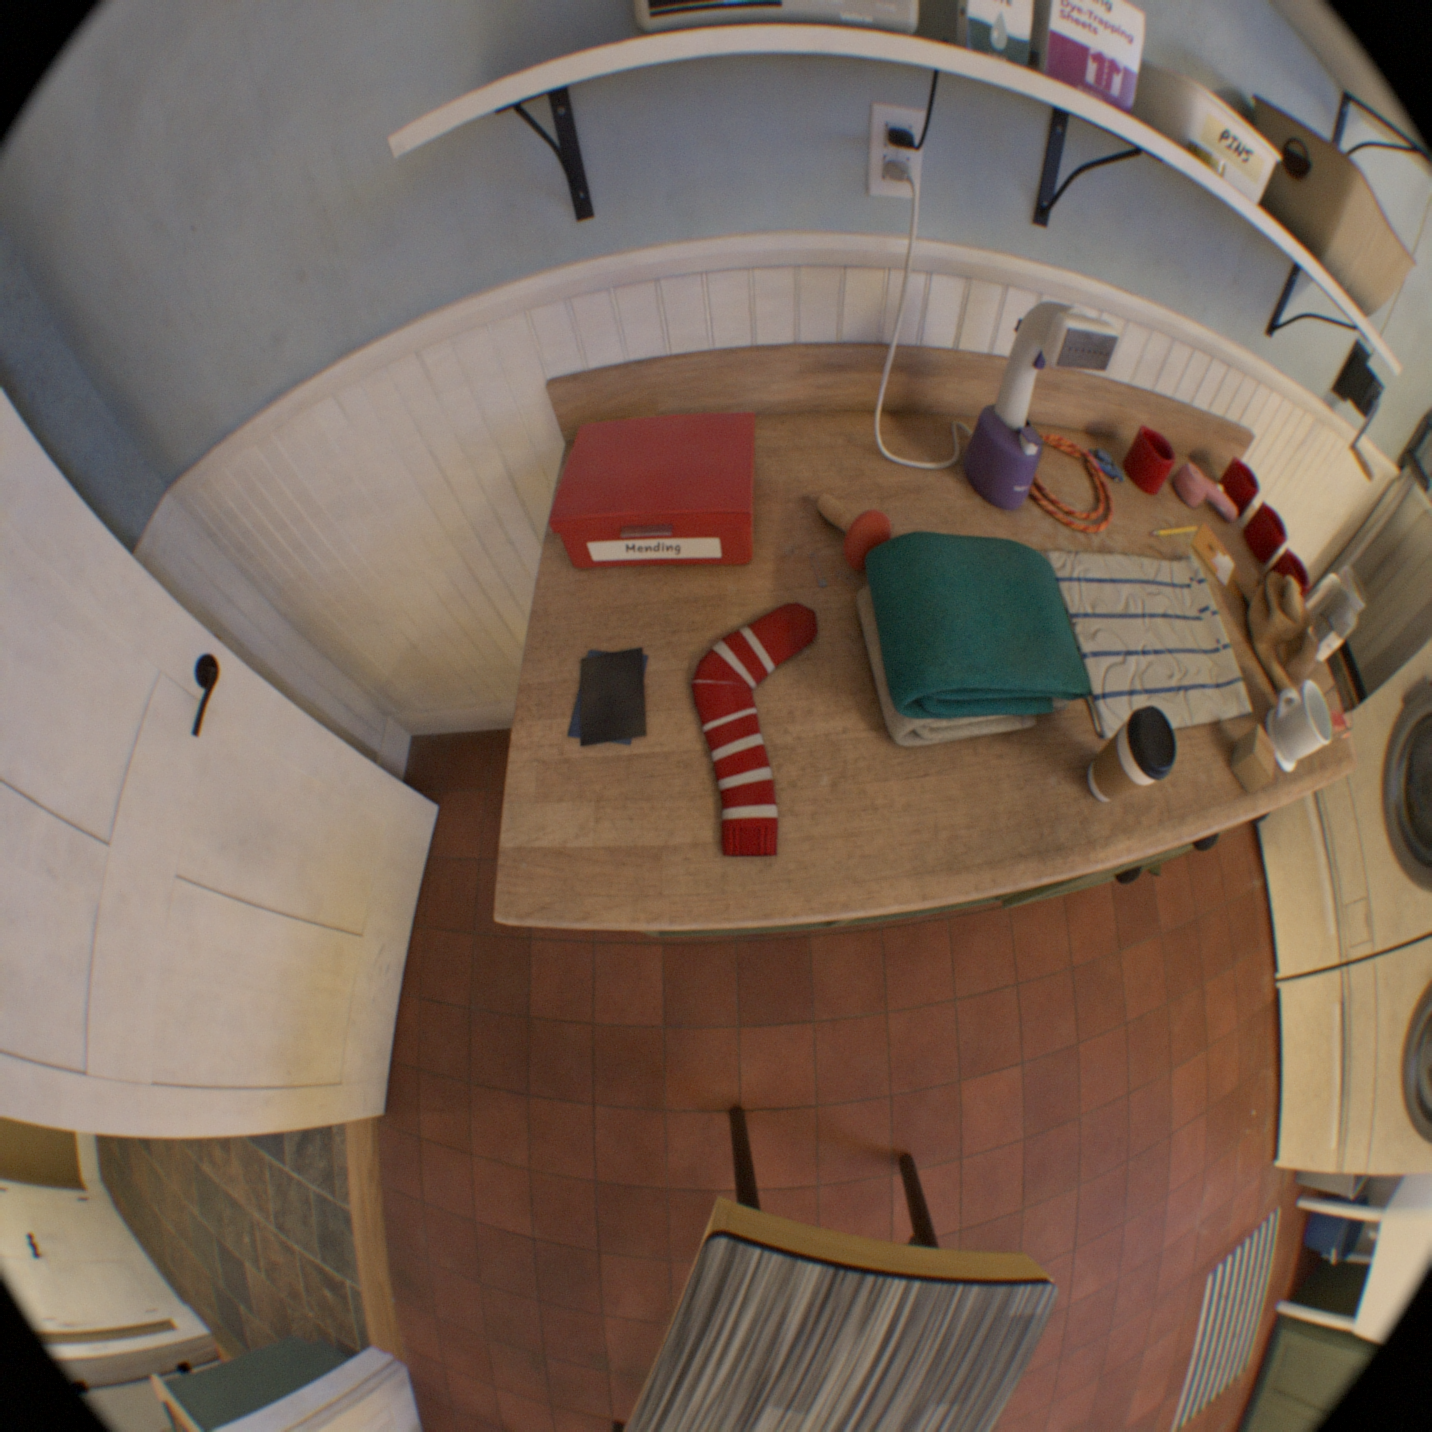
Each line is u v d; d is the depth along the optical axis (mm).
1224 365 465
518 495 838
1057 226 407
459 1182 1030
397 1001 1243
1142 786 362
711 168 420
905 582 449
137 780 471
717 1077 1137
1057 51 167
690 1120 1096
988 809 449
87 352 251
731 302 573
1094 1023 1029
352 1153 1040
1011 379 487
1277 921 908
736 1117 1025
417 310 518
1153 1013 988
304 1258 832
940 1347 314
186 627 578
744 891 448
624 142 386
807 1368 330
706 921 441
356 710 1348
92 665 367
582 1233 972
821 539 597
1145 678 472
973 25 182
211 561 758
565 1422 664
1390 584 588
